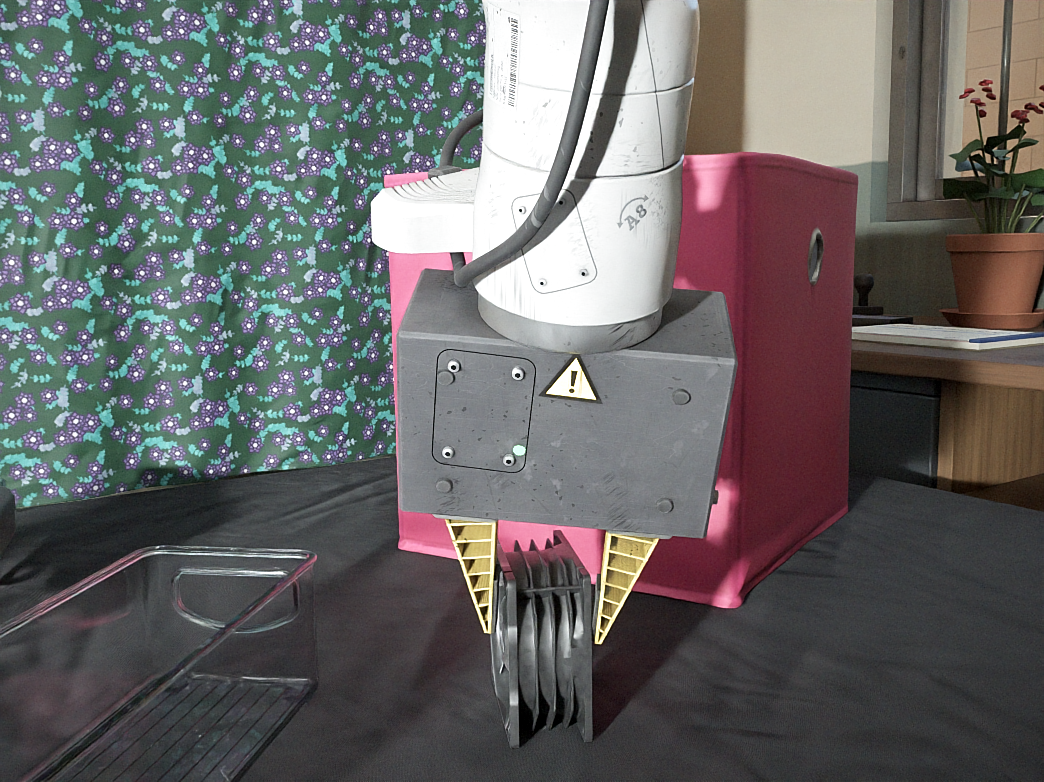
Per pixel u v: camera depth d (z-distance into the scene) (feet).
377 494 3.156
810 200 2.287
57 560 2.538
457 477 1.315
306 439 3.548
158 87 3.181
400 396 1.259
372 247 3.626
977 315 4.556
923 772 1.454
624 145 1.063
